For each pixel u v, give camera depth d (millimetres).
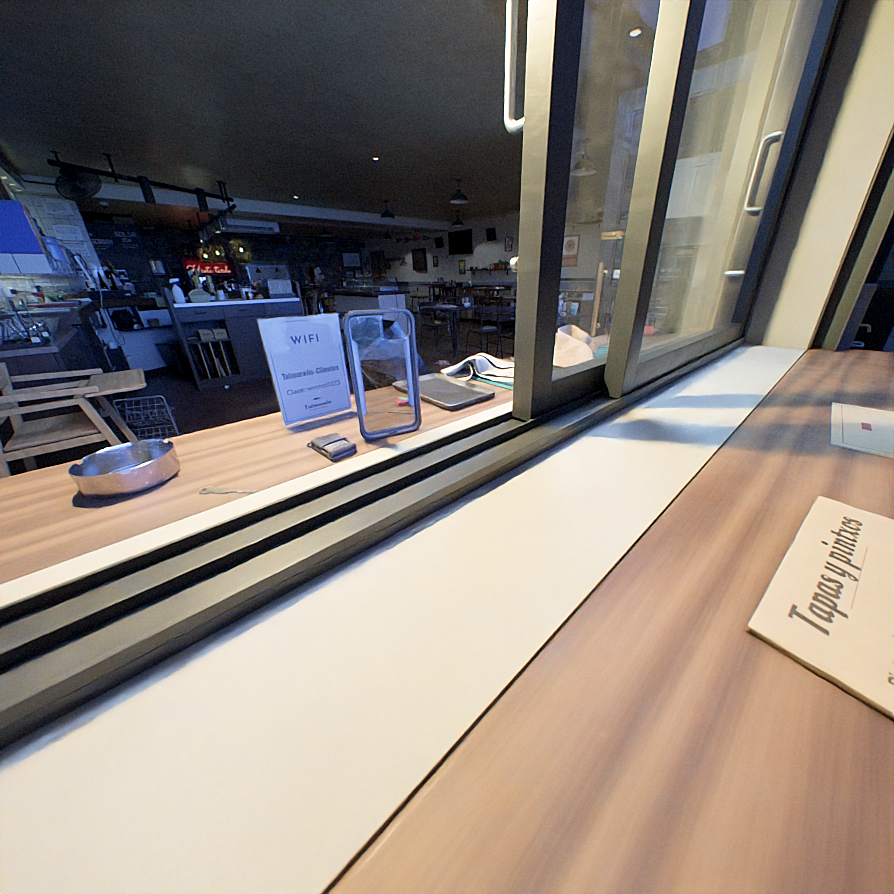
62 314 2537
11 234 2305
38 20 1992
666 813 141
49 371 1792
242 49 2270
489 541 288
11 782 153
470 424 515
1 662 185
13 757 161
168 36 2138
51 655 193
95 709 179
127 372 1887
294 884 126
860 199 831
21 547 289
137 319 4562
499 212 8289
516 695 182
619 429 491
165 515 325
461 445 425
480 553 275
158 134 3571
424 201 6950
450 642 209
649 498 339
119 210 7123
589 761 157
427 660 199
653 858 131
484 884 126
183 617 202
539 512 322
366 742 164
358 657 201
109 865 131
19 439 1521
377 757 159
